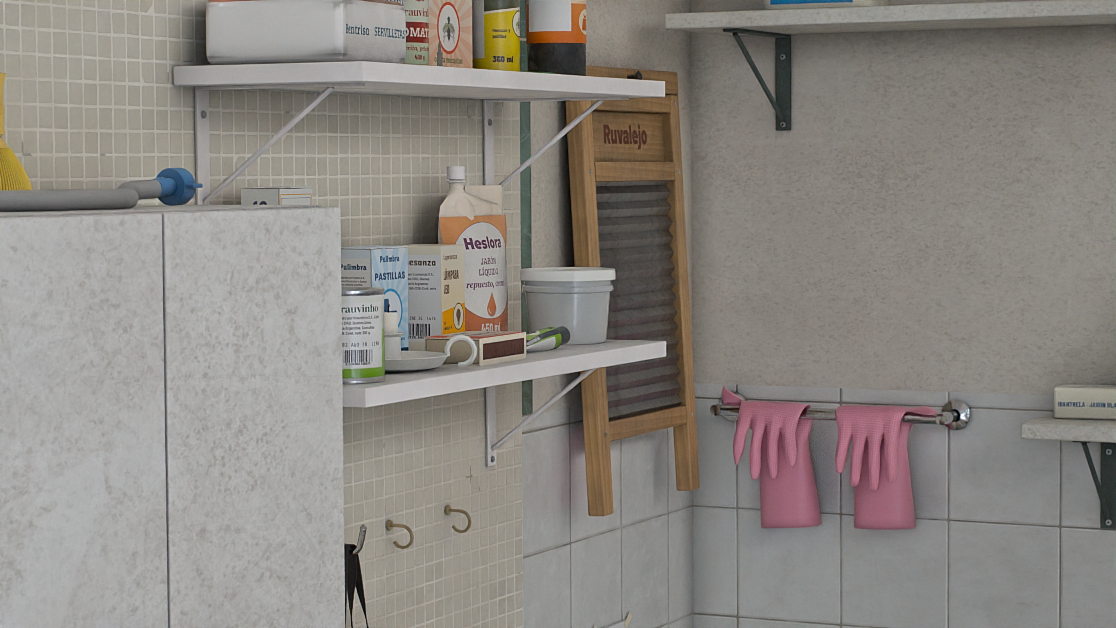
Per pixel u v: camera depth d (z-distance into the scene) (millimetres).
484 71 2537
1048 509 3333
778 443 3434
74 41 2282
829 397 3461
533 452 3113
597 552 3282
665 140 3387
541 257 3124
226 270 2088
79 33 2289
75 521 1913
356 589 2694
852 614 3462
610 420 3201
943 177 3374
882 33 3401
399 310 2686
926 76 3377
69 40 2276
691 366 3409
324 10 2366
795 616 3499
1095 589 3311
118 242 1955
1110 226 3278
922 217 3389
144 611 1994
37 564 1873
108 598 1951
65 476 1901
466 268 2829
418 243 2849
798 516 3421
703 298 3536
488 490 3010
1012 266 3338
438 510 2901
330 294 2235
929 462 3402
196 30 2453
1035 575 3346
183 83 2413
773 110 3476
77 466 1914
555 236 3157
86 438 1923
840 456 3361
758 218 3493
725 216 3515
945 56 3364
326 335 2230
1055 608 3336
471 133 2956
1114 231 3276
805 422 3424
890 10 3165
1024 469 3345
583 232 3146
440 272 2737
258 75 2375
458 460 2942
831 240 3448
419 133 2847
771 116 3477
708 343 3536
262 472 2142
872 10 3175
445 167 2902
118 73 2342
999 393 3355
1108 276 3283
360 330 2385
